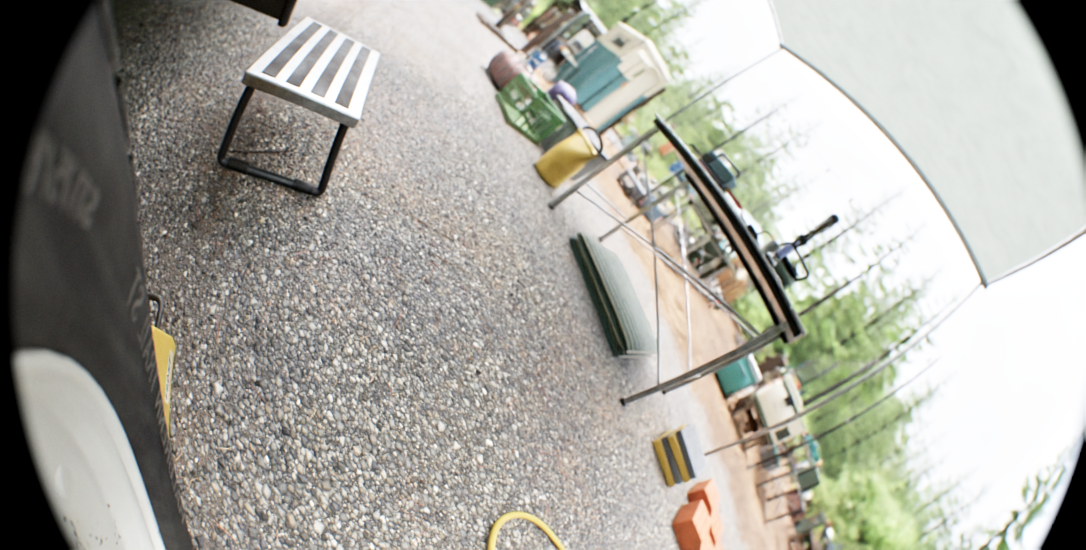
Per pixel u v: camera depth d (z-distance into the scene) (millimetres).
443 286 730
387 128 828
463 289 782
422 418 515
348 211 590
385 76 950
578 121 2086
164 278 217
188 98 267
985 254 456
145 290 93
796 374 4675
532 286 1053
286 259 428
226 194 348
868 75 760
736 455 2316
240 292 334
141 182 181
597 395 1026
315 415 363
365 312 527
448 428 547
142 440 73
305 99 359
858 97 983
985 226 410
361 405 435
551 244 1348
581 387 976
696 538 880
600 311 1359
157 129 202
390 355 529
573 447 794
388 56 1041
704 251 4502
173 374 195
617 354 1272
